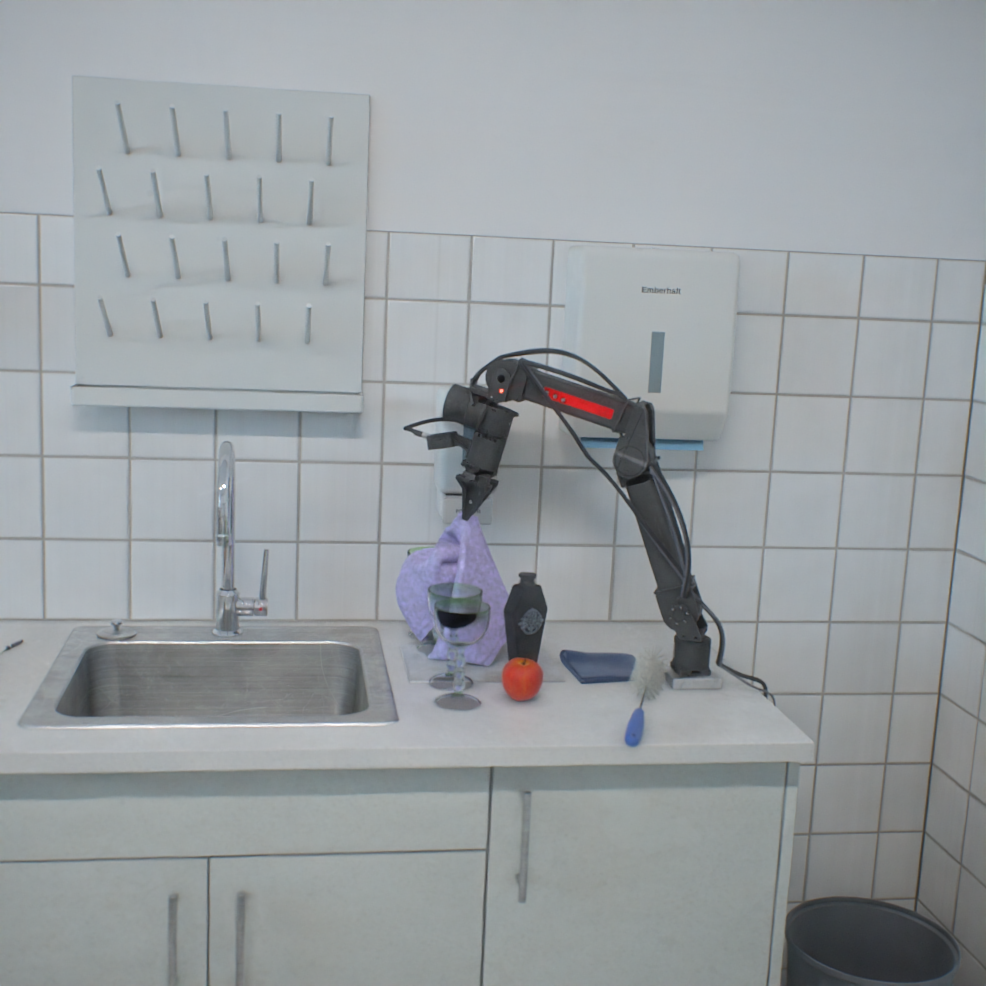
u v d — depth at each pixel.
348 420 2.344
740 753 1.873
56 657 2.119
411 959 1.898
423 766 1.804
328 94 2.223
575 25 2.277
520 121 2.293
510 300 2.348
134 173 2.199
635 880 1.929
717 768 1.916
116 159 2.190
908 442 2.514
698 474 2.461
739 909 1.964
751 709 2.019
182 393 2.220
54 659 2.108
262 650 2.250
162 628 2.301
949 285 2.468
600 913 1.930
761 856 1.953
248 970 1.862
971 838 2.491
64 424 2.270
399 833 1.859
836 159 2.391
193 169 2.212
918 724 2.628
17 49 2.149
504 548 2.431
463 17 2.246
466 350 2.354
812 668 2.570
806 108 2.365
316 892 1.856
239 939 1.805
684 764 1.906
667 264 2.245
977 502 2.491
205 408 2.232
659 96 2.321
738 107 2.346
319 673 2.270
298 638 2.278
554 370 2.089
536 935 1.921
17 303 2.222
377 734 1.840
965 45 2.388
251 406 2.242
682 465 2.453
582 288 2.233
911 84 2.386
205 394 2.226
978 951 2.458
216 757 1.757
